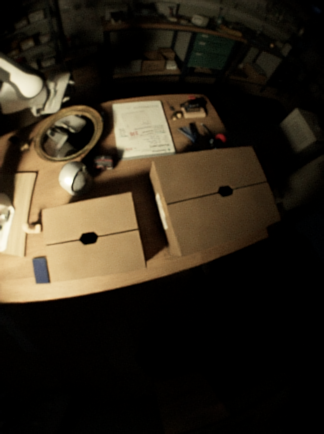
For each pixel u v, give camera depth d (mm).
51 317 1085
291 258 1472
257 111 1925
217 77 1772
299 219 1600
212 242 407
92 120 580
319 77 2062
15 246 462
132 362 1075
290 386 465
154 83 1797
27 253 476
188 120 680
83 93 1645
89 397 883
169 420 515
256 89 2107
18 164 543
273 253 1458
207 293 1231
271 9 795
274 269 1420
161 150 617
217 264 1021
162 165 439
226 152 477
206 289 1201
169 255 539
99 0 731
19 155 552
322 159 856
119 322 1163
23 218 489
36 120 1491
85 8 784
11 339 928
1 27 425
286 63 1397
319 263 1512
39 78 309
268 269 1413
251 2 702
